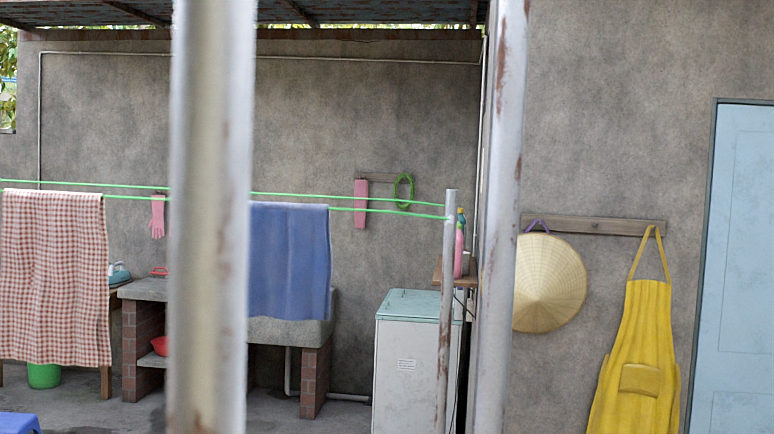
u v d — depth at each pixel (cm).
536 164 273.9
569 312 272.8
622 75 267.7
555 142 272.4
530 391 281.2
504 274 183.1
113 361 546.4
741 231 267.6
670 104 266.6
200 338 71.0
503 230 181.9
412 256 514.4
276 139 518.3
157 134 527.8
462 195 507.0
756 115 263.9
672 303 272.5
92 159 535.0
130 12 460.3
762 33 260.9
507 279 183.3
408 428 409.5
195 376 71.2
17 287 222.5
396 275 516.7
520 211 276.0
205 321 70.9
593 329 276.6
